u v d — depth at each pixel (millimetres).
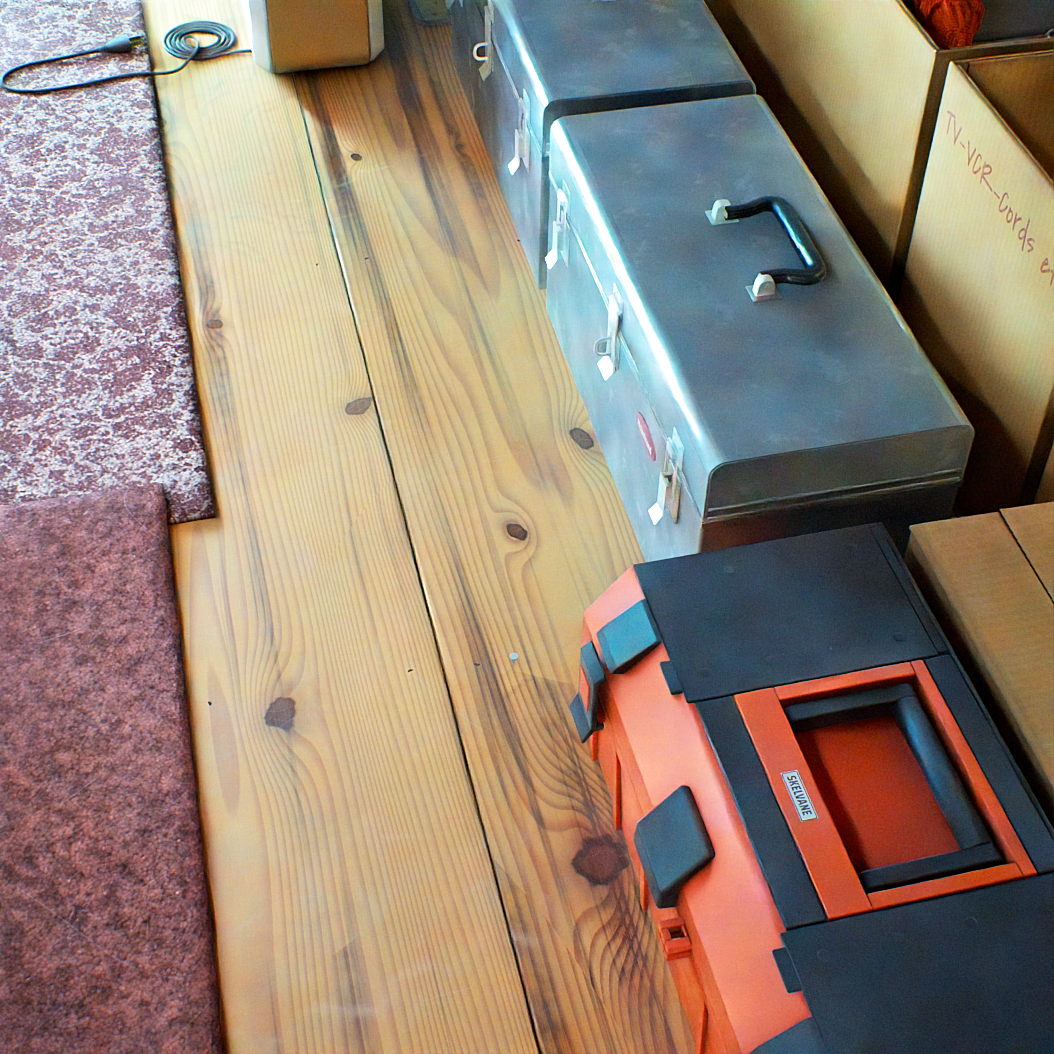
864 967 1004
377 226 1890
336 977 1221
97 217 1884
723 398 1327
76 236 1858
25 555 1502
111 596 1474
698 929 1071
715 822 1091
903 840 1099
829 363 1360
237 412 1661
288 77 2118
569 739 1378
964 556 1268
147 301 1777
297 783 1343
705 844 1082
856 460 1310
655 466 1434
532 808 1329
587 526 1555
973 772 1108
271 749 1367
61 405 1656
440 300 1795
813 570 1238
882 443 1303
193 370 1706
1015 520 1295
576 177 1561
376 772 1352
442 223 1897
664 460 1402
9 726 1372
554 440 1639
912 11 1714
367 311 1780
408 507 1569
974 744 1125
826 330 1391
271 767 1354
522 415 1665
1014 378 1430
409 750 1368
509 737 1379
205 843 1301
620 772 1254
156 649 1433
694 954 1090
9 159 1965
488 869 1288
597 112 1628
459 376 1706
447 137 2024
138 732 1369
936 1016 982
